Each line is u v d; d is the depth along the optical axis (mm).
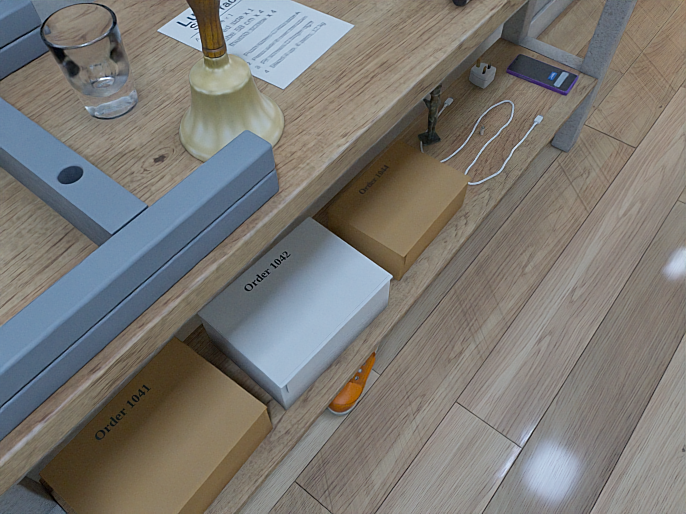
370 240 993
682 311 1253
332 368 940
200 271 381
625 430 1112
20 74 499
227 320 879
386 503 1048
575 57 1367
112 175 431
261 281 917
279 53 506
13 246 396
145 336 360
